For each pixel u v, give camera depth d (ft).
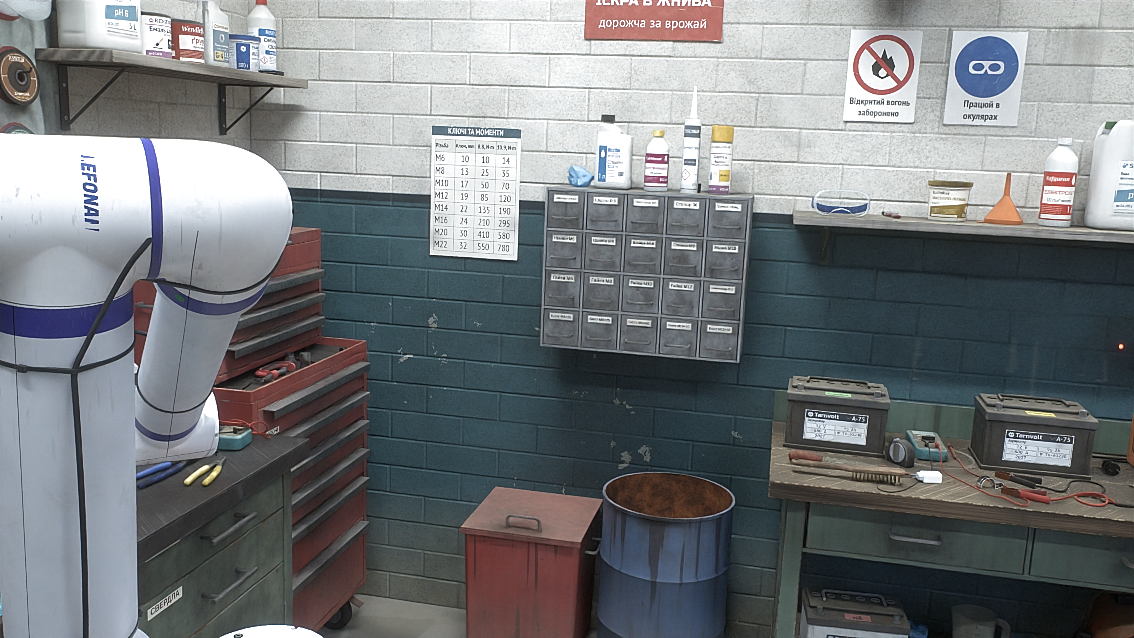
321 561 9.371
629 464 10.447
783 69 9.408
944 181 8.719
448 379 10.734
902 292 9.511
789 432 9.059
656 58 9.660
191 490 6.490
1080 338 9.227
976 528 8.035
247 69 9.583
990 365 9.446
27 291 2.508
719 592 9.371
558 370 10.436
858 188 9.439
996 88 9.009
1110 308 9.124
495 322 10.504
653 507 10.284
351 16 10.273
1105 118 8.866
